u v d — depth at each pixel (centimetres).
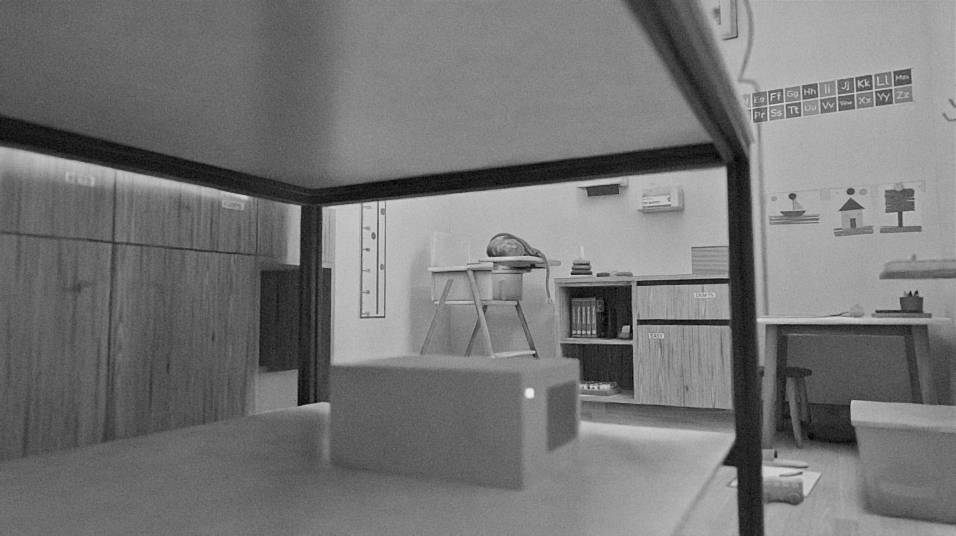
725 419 268.3
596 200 329.1
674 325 275.0
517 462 100.5
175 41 90.0
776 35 292.3
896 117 267.6
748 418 139.2
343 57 96.0
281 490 100.1
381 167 169.3
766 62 293.6
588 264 311.1
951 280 235.8
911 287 261.4
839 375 271.8
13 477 108.9
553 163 162.5
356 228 299.6
